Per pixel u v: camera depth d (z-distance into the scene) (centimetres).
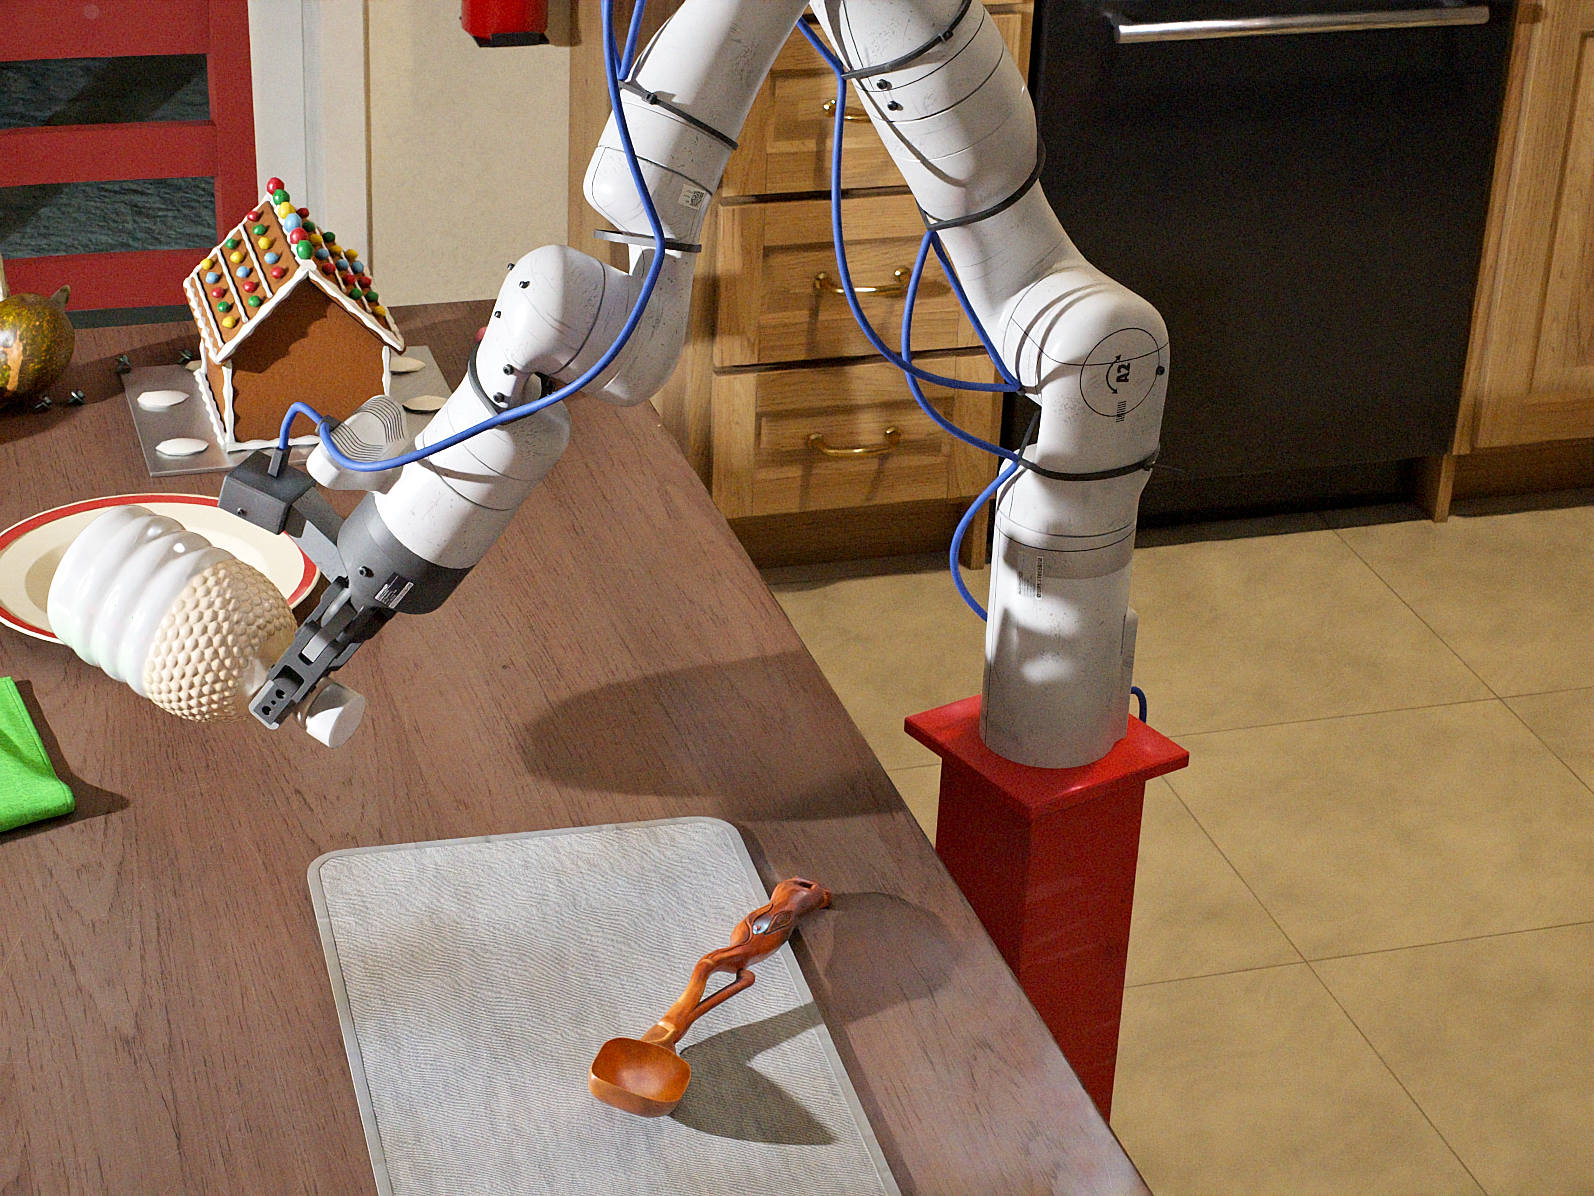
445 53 418.7
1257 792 361.5
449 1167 173.6
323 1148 175.2
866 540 406.7
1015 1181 175.3
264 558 232.9
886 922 197.2
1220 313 396.8
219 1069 181.0
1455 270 404.0
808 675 224.1
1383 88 389.3
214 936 192.6
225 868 199.2
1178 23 371.2
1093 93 378.2
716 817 207.1
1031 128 197.9
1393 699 381.8
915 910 198.5
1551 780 366.7
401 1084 180.0
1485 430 415.2
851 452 384.2
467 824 205.0
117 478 246.6
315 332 248.9
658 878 199.8
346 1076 181.0
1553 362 413.9
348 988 187.9
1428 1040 320.5
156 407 257.3
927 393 388.7
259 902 196.1
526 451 184.3
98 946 191.2
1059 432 206.8
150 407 257.3
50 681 218.7
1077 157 381.4
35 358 253.4
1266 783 363.3
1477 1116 309.7
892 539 407.7
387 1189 171.8
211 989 187.8
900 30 191.1
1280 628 396.4
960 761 219.7
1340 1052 318.0
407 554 188.5
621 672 223.3
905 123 194.2
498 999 187.6
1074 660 215.1
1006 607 215.3
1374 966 331.7
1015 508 211.9
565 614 230.4
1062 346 204.4
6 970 188.6
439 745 213.5
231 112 300.4
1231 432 405.0
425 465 186.5
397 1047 183.0
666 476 251.2
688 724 217.4
